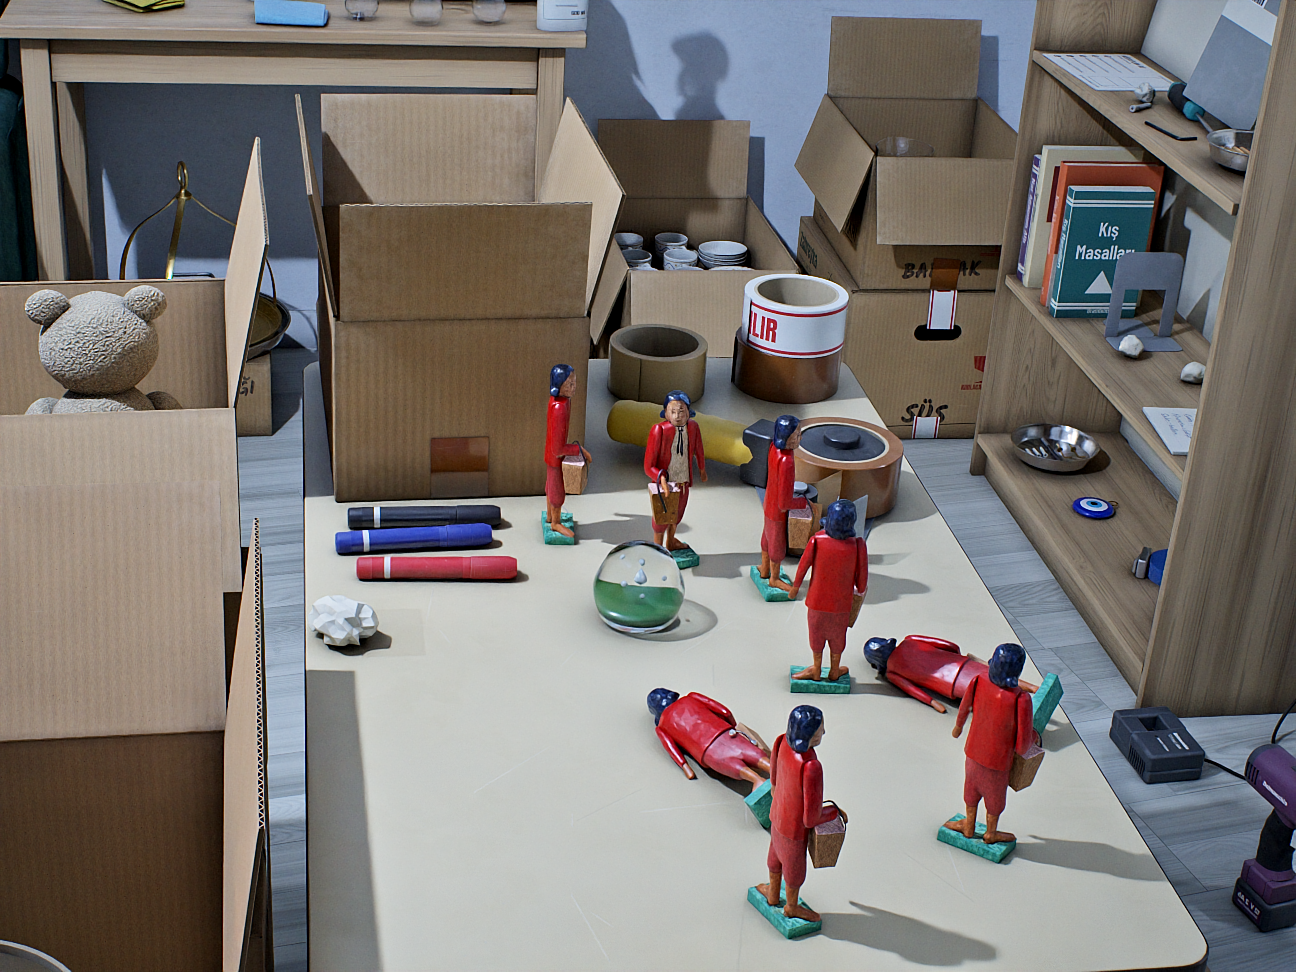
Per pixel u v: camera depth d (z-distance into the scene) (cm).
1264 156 242.6
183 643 144.4
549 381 164.8
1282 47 236.3
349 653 144.8
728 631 150.9
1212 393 257.3
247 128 363.4
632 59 369.0
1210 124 281.8
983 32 377.3
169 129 361.2
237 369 161.5
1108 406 347.6
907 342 352.8
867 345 351.8
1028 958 118.3
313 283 378.6
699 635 150.1
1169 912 123.1
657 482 154.0
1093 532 314.1
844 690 143.7
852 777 134.4
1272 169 243.6
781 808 116.2
